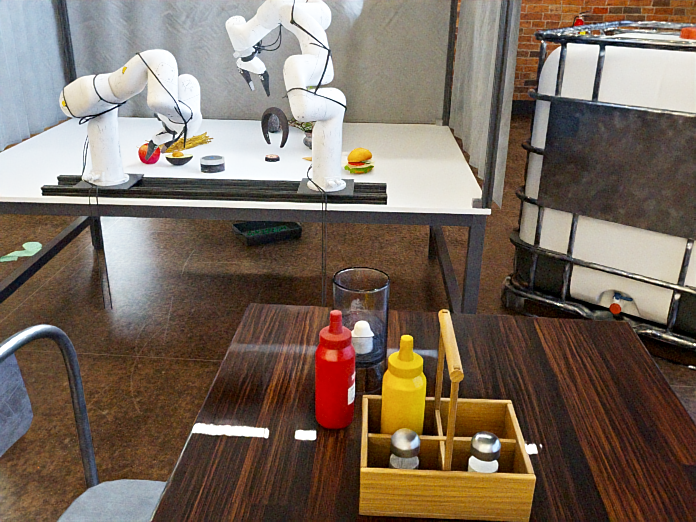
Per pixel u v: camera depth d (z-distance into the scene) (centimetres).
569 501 85.6
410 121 333.0
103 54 324.6
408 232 389.4
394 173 247.5
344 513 83.1
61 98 202.3
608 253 264.2
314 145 210.9
